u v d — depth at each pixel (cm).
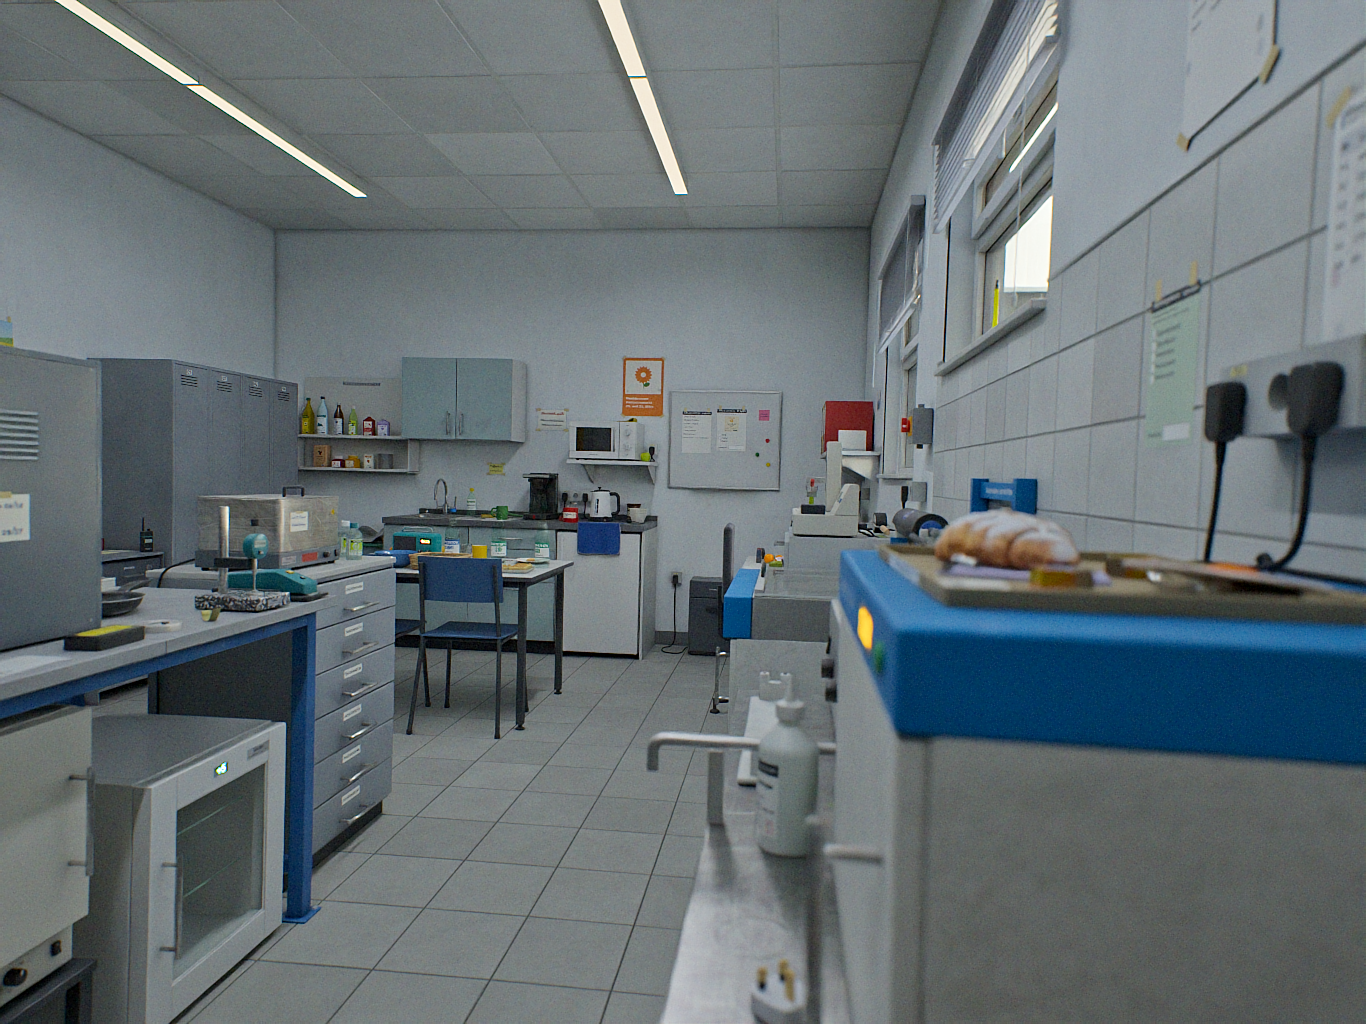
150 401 479.7
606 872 267.9
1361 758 43.8
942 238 305.6
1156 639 44.9
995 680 45.8
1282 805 44.3
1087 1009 45.8
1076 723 45.4
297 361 651.9
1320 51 88.4
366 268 643.0
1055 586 58.5
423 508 642.6
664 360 618.5
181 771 192.2
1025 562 69.4
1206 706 44.6
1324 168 86.5
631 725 423.3
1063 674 45.4
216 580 249.9
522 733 406.4
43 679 147.4
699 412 615.4
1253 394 87.1
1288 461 90.4
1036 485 179.6
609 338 623.2
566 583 573.1
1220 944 44.9
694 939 81.8
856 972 65.9
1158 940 45.3
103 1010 185.0
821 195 534.9
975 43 230.6
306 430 639.6
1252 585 58.4
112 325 500.7
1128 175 136.6
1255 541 96.1
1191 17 116.5
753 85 388.5
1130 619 51.1
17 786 151.4
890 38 345.5
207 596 210.0
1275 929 44.6
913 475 356.5
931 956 46.7
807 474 609.7
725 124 431.5
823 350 605.4
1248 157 100.8
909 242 360.0
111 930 184.2
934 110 335.1
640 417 622.5
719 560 619.3
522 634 409.7
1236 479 100.5
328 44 364.0
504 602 578.8
